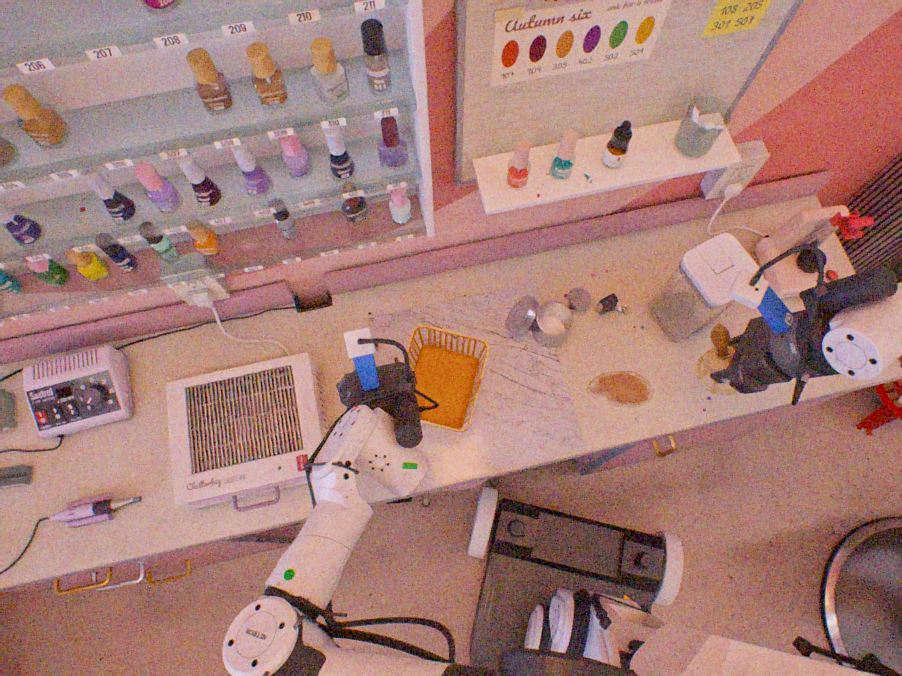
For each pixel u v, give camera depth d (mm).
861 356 636
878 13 803
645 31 720
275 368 1041
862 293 650
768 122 996
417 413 774
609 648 867
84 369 1050
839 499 1873
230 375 1032
